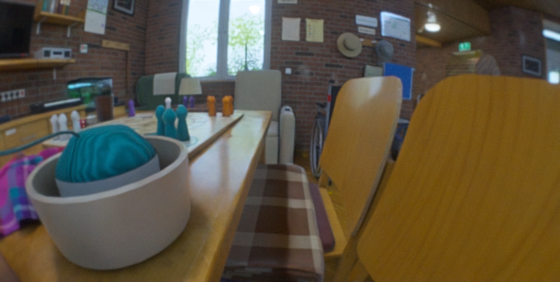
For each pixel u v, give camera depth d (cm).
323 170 77.4
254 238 41.1
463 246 13.9
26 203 8.6
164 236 10.5
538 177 6.6
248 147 34.1
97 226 7.0
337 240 48.6
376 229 30.2
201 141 32.5
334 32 223.4
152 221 9.5
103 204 7.1
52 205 5.7
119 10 167.5
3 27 34.9
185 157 12.8
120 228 7.9
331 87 170.6
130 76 221.8
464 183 16.2
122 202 7.9
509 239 8.3
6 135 49.3
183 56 250.7
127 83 209.5
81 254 6.9
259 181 67.9
